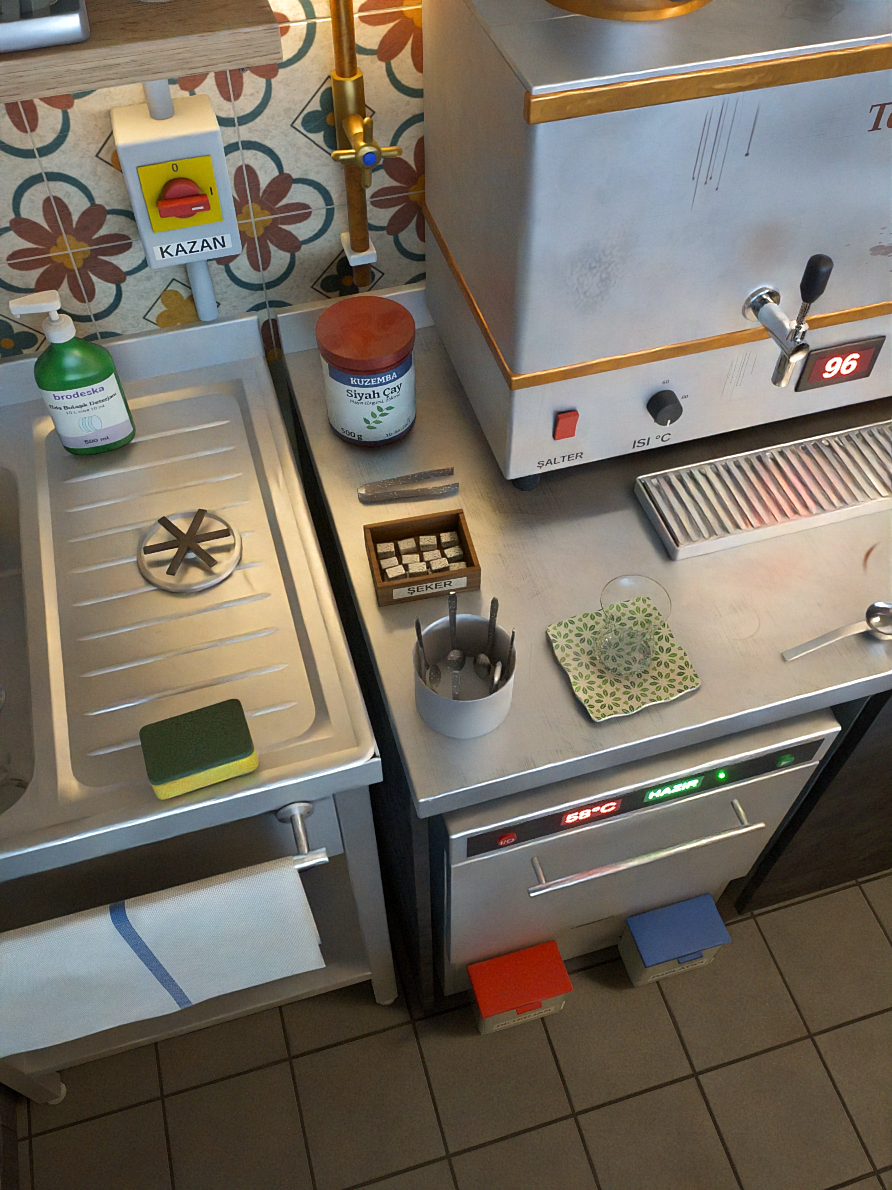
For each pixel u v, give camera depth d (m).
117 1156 1.526
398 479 1.121
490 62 0.799
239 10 0.776
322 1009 1.653
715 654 0.990
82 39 0.743
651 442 1.076
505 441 1.020
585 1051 1.612
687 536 1.077
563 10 0.797
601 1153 1.524
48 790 0.905
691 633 1.006
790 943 1.712
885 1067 1.593
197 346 1.218
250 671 0.984
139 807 0.893
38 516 1.101
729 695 0.962
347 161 1.051
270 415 1.192
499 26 0.781
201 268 1.107
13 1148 1.513
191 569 1.058
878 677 0.976
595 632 0.998
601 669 0.975
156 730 0.909
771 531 1.066
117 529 1.094
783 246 0.911
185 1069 1.599
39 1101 1.530
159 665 0.992
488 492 1.121
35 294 1.020
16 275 1.093
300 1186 1.501
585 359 0.952
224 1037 1.628
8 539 1.248
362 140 0.972
